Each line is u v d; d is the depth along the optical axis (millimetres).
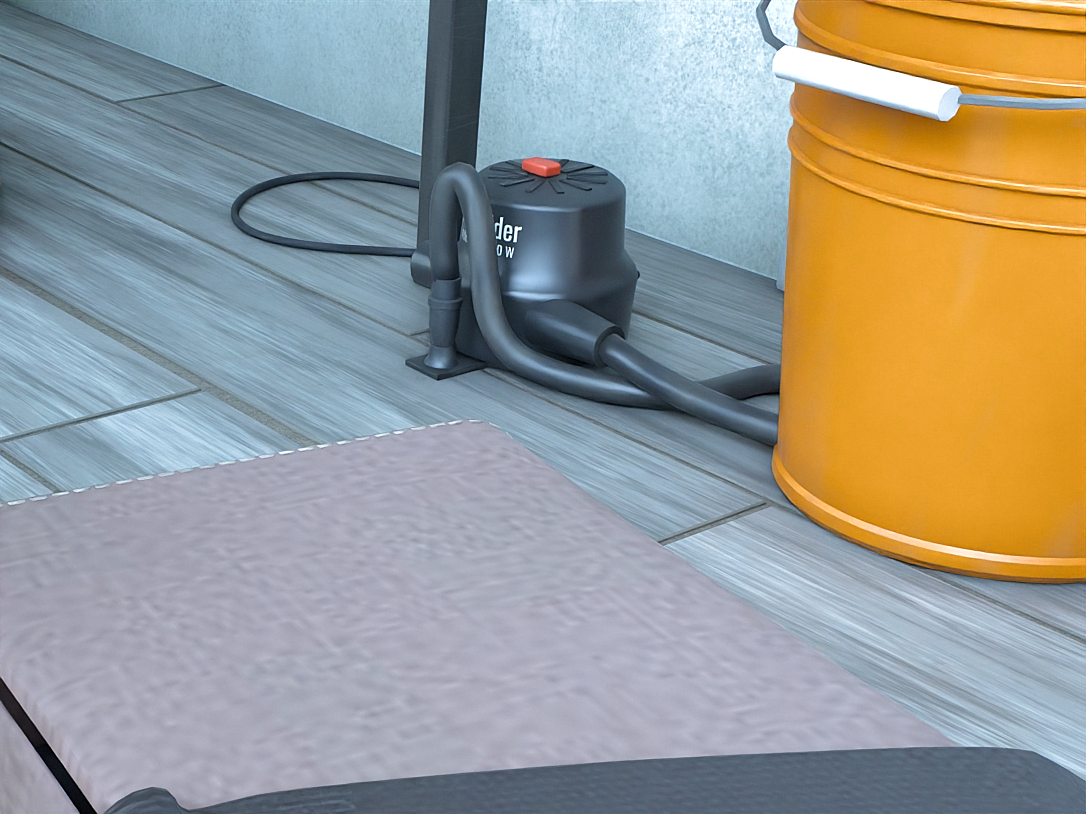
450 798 240
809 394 930
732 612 297
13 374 1121
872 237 853
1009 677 828
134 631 285
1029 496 874
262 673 274
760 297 1252
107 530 316
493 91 1451
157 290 1254
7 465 1009
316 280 1277
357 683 271
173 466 1012
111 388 1105
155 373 1126
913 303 851
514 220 1094
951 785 248
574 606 295
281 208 1416
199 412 1077
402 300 1244
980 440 866
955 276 831
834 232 875
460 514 323
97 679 274
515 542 314
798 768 248
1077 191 787
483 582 300
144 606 292
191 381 1122
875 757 252
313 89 1633
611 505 975
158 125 1614
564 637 285
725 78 1268
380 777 250
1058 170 787
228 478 335
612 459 1025
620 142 1360
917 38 795
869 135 835
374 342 1176
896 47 805
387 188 1463
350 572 302
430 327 1123
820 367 914
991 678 827
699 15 1270
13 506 325
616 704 268
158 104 1673
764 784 244
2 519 320
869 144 836
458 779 244
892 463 897
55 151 1539
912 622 870
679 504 977
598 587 301
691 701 270
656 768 247
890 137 825
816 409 927
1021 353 836
